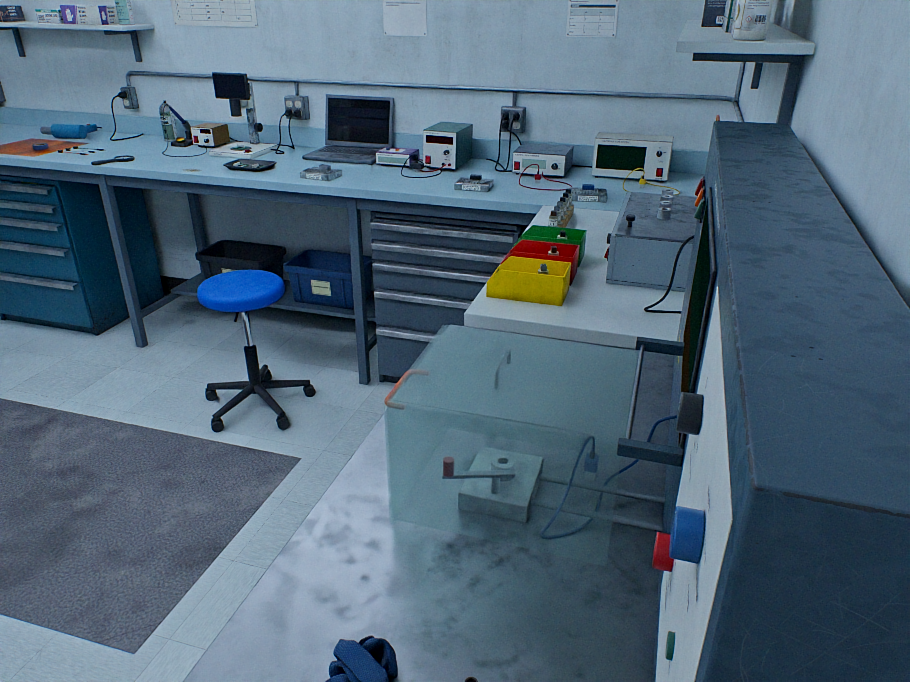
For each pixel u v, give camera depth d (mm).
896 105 686
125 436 2759
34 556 2179
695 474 582
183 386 3115
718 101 2788
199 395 3047
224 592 2053
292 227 3640
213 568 2138
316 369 3258
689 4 2675
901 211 624
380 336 3022
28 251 3382
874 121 755
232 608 2001
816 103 1098
